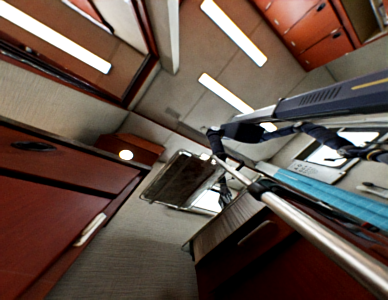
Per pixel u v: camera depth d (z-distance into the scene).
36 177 0.194
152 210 0.680
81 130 0.856
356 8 1.000
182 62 1.308
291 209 0.143
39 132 0.301
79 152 0.317
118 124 1.269
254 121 0.641
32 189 0.170
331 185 1.141
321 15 1.049
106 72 1.206
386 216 0.772
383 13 0.982
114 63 1.206
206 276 0.379
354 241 0.219
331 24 1.072
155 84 1.348
